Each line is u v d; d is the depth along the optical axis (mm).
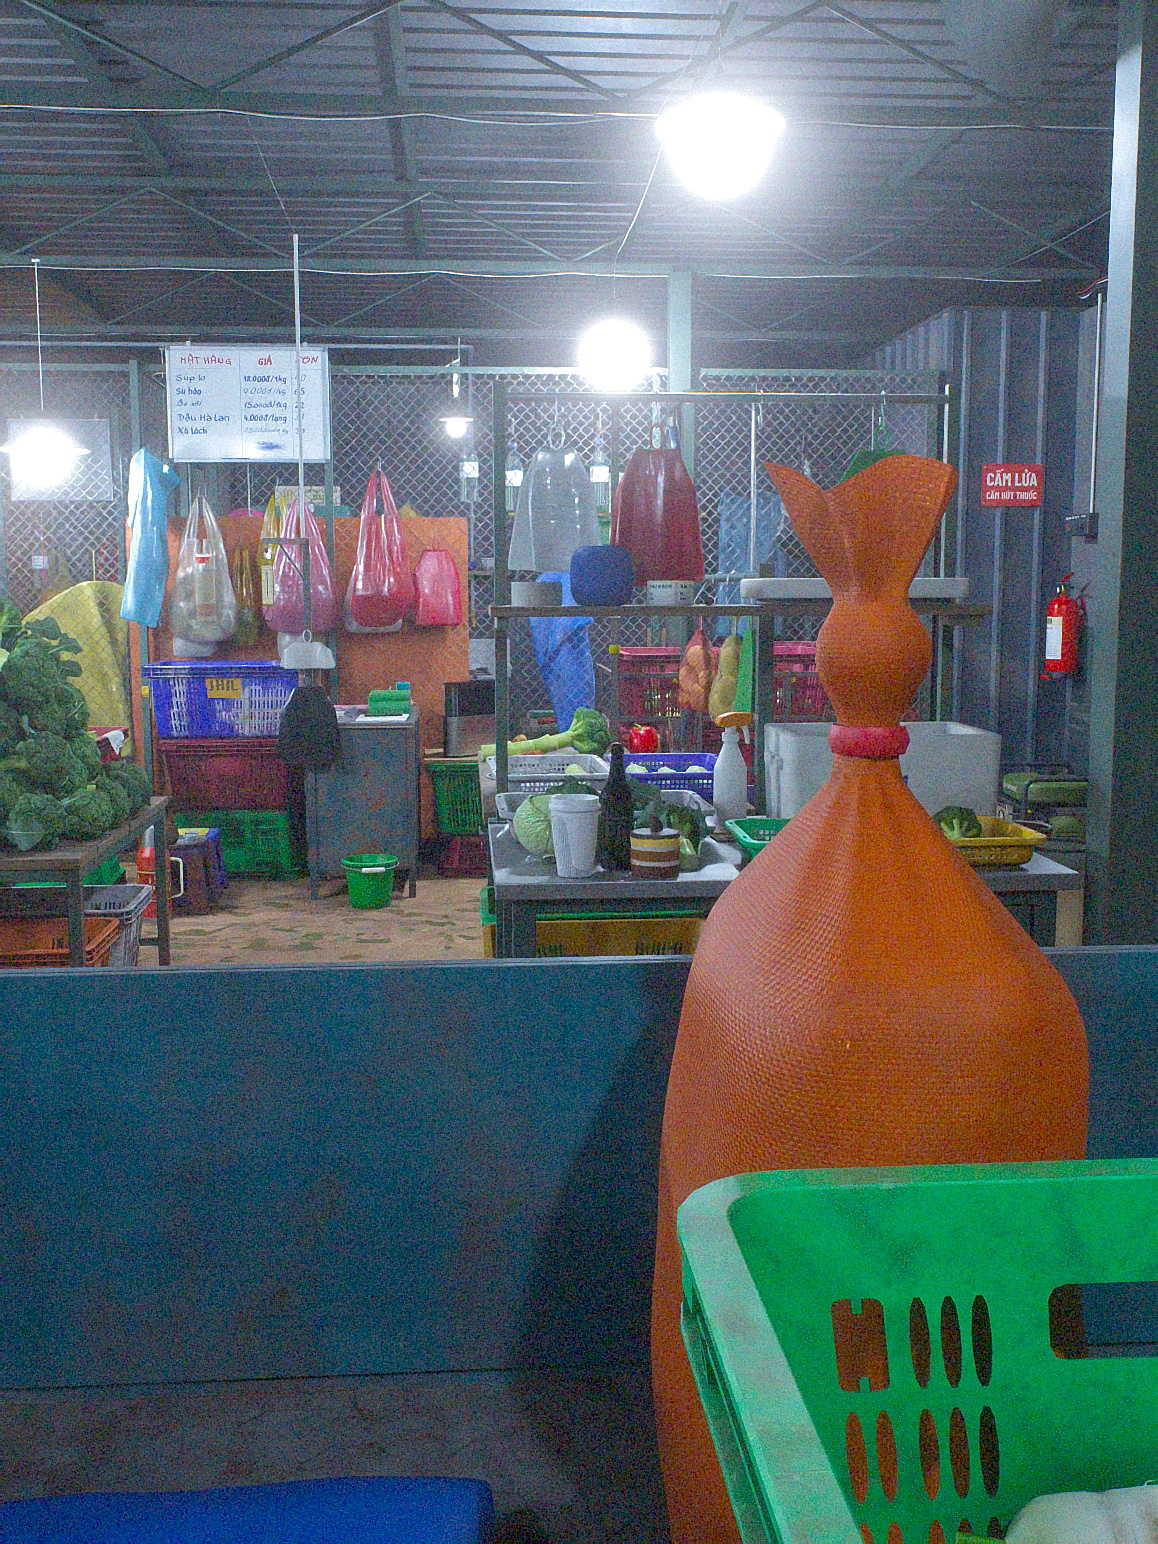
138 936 4892
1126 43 2455
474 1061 1102
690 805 3047
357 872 5979
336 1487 925
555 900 2547
